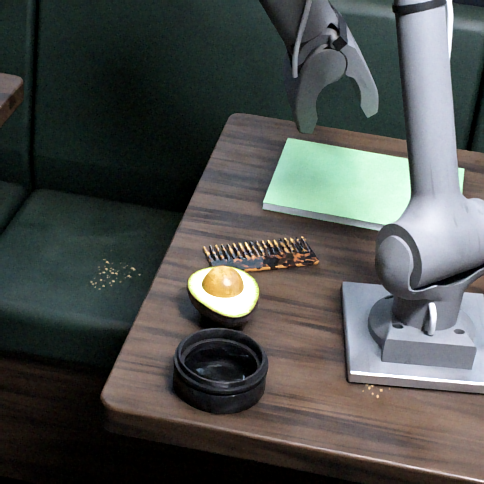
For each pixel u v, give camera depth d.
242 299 1.089
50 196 1.833
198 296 1.087
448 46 0.997
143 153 1.790
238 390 0.986
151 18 1.703
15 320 1.582
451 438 0.997
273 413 1.005
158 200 1.831
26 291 1.610
